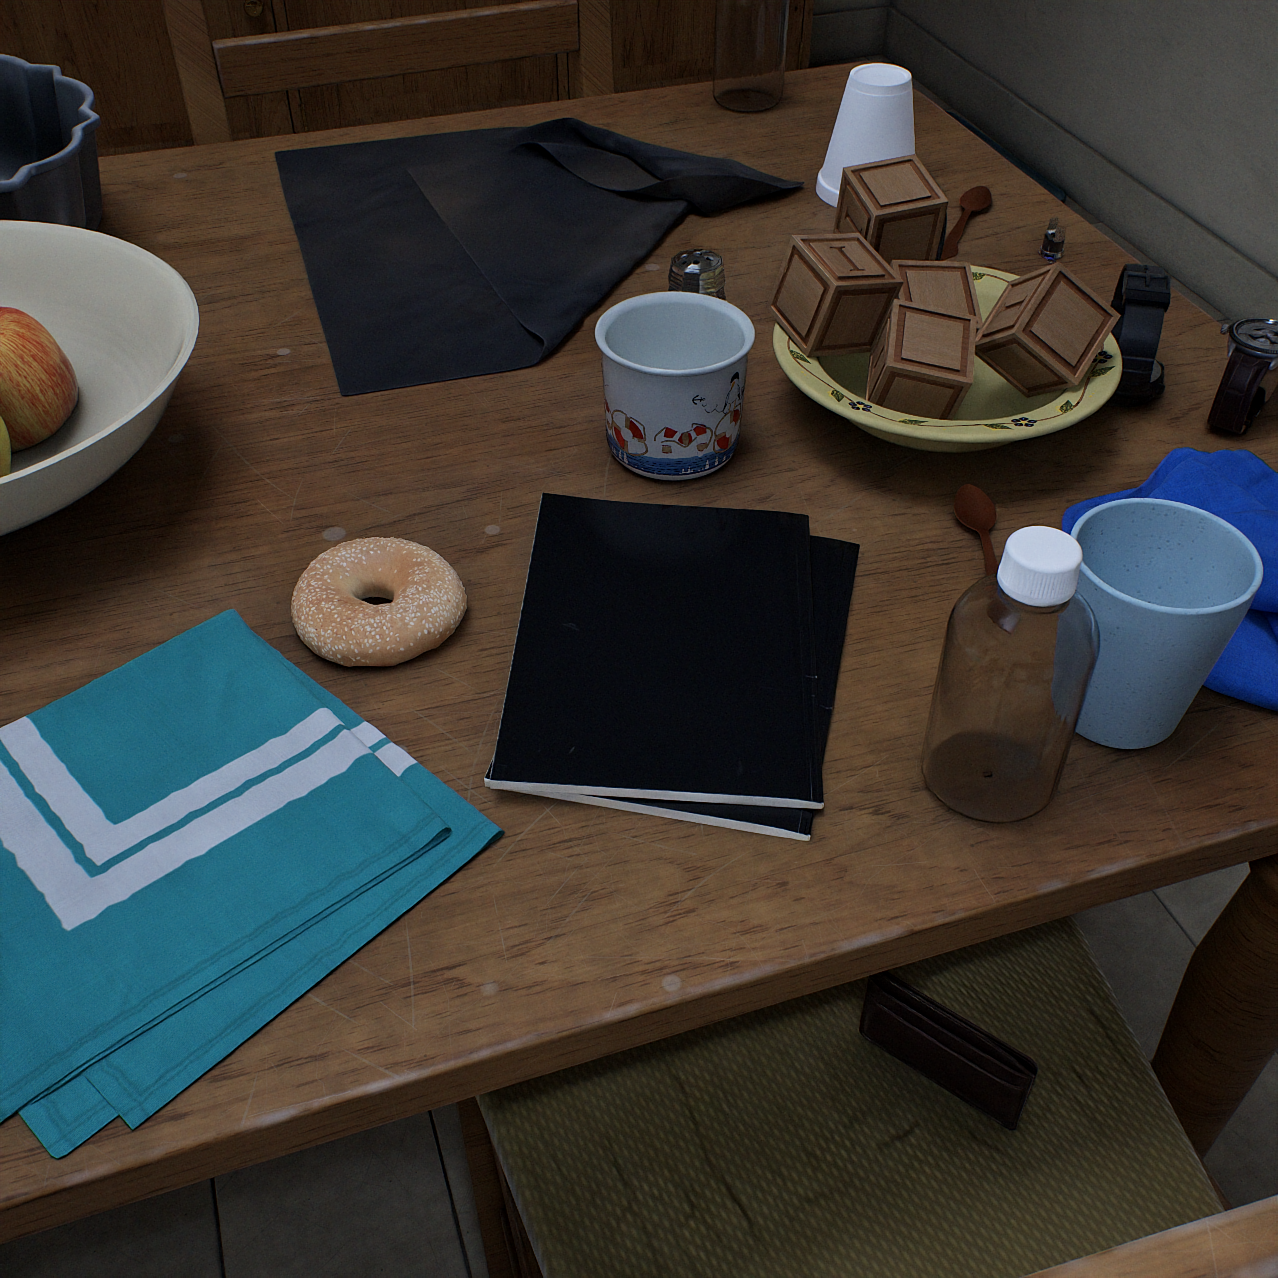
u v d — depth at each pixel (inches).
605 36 55.43
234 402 33.98
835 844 23.77
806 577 28.49
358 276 38.67
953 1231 30.84
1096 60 105.35
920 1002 31.98
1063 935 36.69
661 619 27.31
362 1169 50.86
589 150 44.03
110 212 41.60
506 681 26.73
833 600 28.25
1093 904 23.95
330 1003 21.42
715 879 23.20
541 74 106.32
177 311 30.78
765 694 25.84
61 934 22.15
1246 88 91.61
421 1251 48.66
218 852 23.38
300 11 97.92
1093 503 30.94
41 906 22.56
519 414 33.65
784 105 47.98
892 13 131.33
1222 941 35.22
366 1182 50.50
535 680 25.93
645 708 25.48
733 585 28.15
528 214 41.49
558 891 23.01
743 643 26.87
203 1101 20.21
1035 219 41.52
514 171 43.72
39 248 33.09
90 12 93.81
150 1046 20.77
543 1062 21.38
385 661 26.71
